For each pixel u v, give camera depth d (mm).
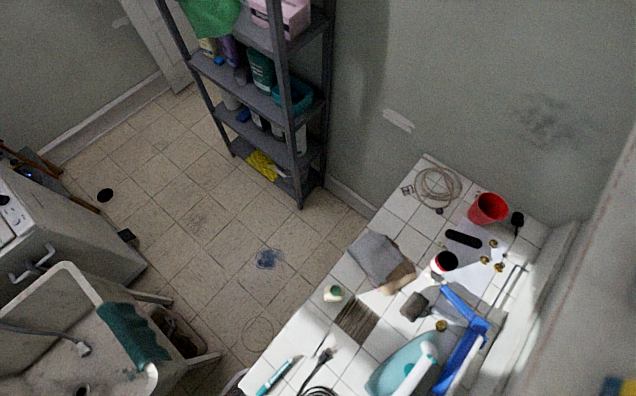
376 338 873
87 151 2304
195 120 2422
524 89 744
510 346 778
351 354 856
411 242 1003
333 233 1959
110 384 1137
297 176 1591
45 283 1016
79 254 1332
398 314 902
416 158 1227
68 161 2265
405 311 858
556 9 593
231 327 1714
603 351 373
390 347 862
